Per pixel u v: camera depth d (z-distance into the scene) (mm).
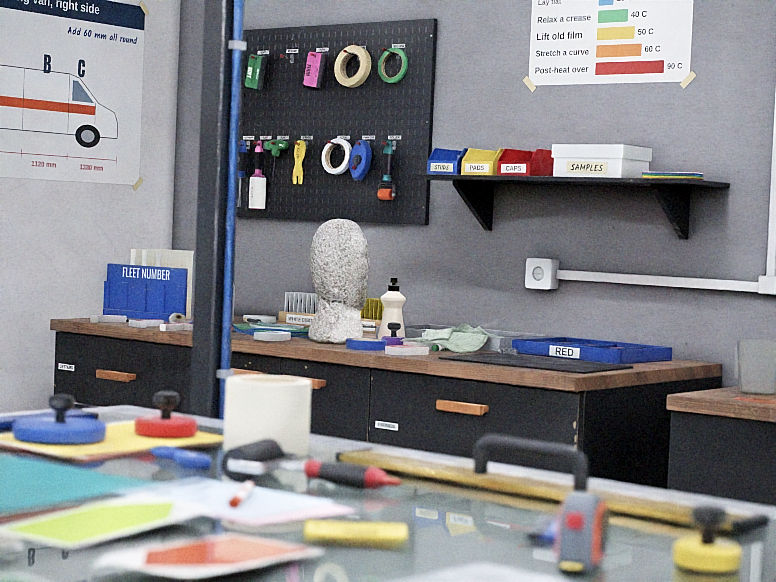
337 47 4774
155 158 5176
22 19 4722
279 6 4945
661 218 4100
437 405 3646
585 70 4240
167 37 5185
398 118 4627
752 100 3936
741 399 3299
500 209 4420
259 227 5006
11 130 4715
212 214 2613
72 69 4882
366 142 4667
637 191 4144
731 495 3276
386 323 4186
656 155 4108
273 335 4088
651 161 4117
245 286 5047
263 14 4988
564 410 3479
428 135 4558
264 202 4942
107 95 4998
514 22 4386
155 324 4433
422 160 4573
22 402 4810
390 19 4664
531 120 4352
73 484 1836
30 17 4744
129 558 1410
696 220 4036
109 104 5007
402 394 3766
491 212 4430
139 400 4350
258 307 5012
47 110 4816
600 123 4214
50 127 4829
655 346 4027
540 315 4339
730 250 3977
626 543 1680
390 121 4647
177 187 5241
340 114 4769
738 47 3959
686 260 4055
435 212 4564
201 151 2628
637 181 3894
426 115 4562
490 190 4420
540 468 3520
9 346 4759
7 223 4725
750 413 3225
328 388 3914
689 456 3336
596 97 4221
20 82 4730
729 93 3976
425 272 4589
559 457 1873
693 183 3824
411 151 4598
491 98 4437
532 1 4346
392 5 4659
